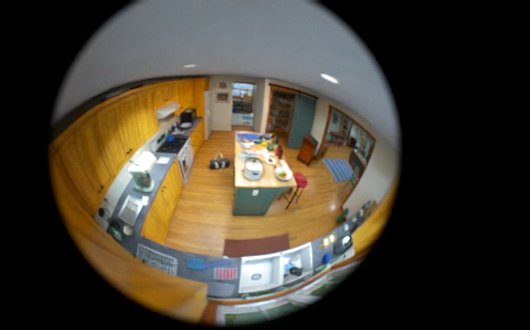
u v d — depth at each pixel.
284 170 1.890
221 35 0.263
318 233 1.462
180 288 0.122
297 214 2.076
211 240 1.725
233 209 2.136
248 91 7.298
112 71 0.256
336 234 0.669
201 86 3.640
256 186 1.706
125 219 0.958
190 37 0.256
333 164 3.483
